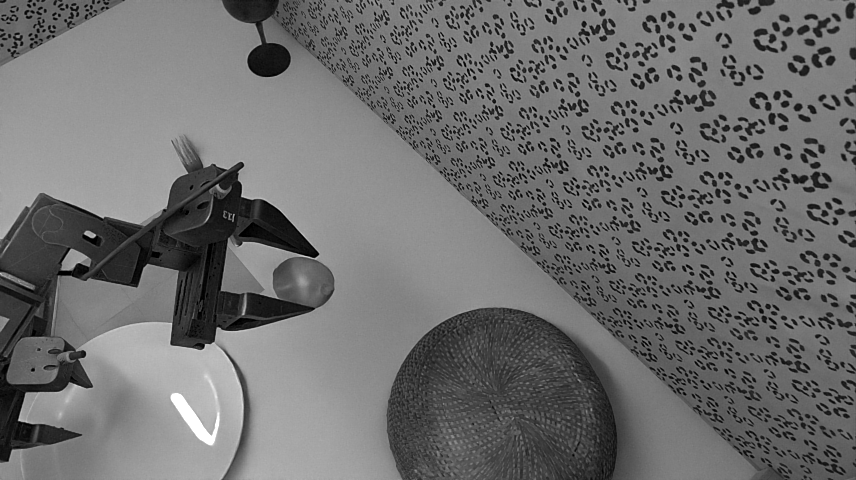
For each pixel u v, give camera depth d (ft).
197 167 3.396
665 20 1.699
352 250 3.183
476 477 2.347
